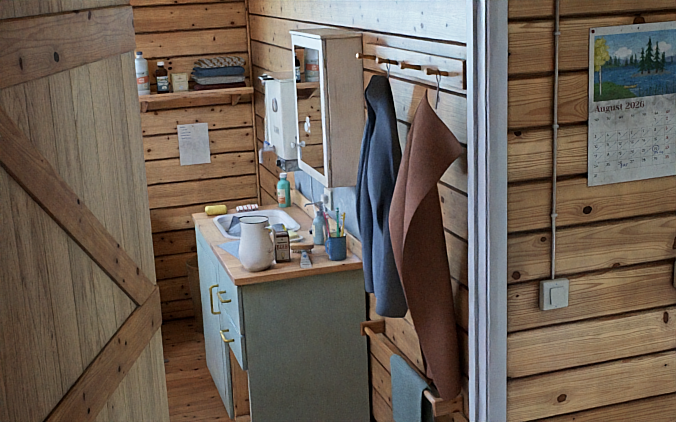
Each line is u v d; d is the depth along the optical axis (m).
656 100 2.472
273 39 4.596
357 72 3.325
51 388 1.529
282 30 4.400
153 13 4.939
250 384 3.497
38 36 1.482
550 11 2.324
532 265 2.477
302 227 4.008
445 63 2.584
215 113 5.160
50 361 1.527
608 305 2.582
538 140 2.397
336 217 3.805
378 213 2.973
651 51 2.434
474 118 2.376
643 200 2.537
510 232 2.438
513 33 2.307
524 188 2.417
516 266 2.463
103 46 1.791
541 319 2.525
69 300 1.616
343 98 3.331
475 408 2.578
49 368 1.523
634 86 2.442
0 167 1.359
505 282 2.447
